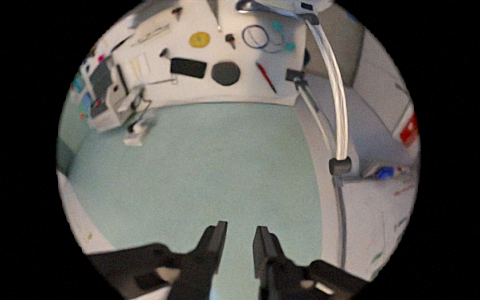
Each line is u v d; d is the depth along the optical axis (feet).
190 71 1.179
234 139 1.142
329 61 0.308
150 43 0.770
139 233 0.618
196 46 0.916
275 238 0.229
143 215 0.715
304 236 0.624
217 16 0.632
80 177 0.860
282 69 1.104
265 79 1.243
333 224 0.646
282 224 0.695
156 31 0.606
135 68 1.006
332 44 1.910
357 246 0.440
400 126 0.865
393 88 0.778
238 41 0.897
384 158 0.930
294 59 0.970
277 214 0.739
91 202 0.662
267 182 0.882
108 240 0.478
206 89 1.414
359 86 2.193
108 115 1.117
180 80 1.297
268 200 0.802
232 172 0.942
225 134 1.186
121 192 0.814
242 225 0.710
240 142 1.118
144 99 1.494
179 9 0.451
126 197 0.790
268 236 0.218
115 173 0.944
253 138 1.142
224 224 0.251
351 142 1.122
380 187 0.679
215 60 1.097
